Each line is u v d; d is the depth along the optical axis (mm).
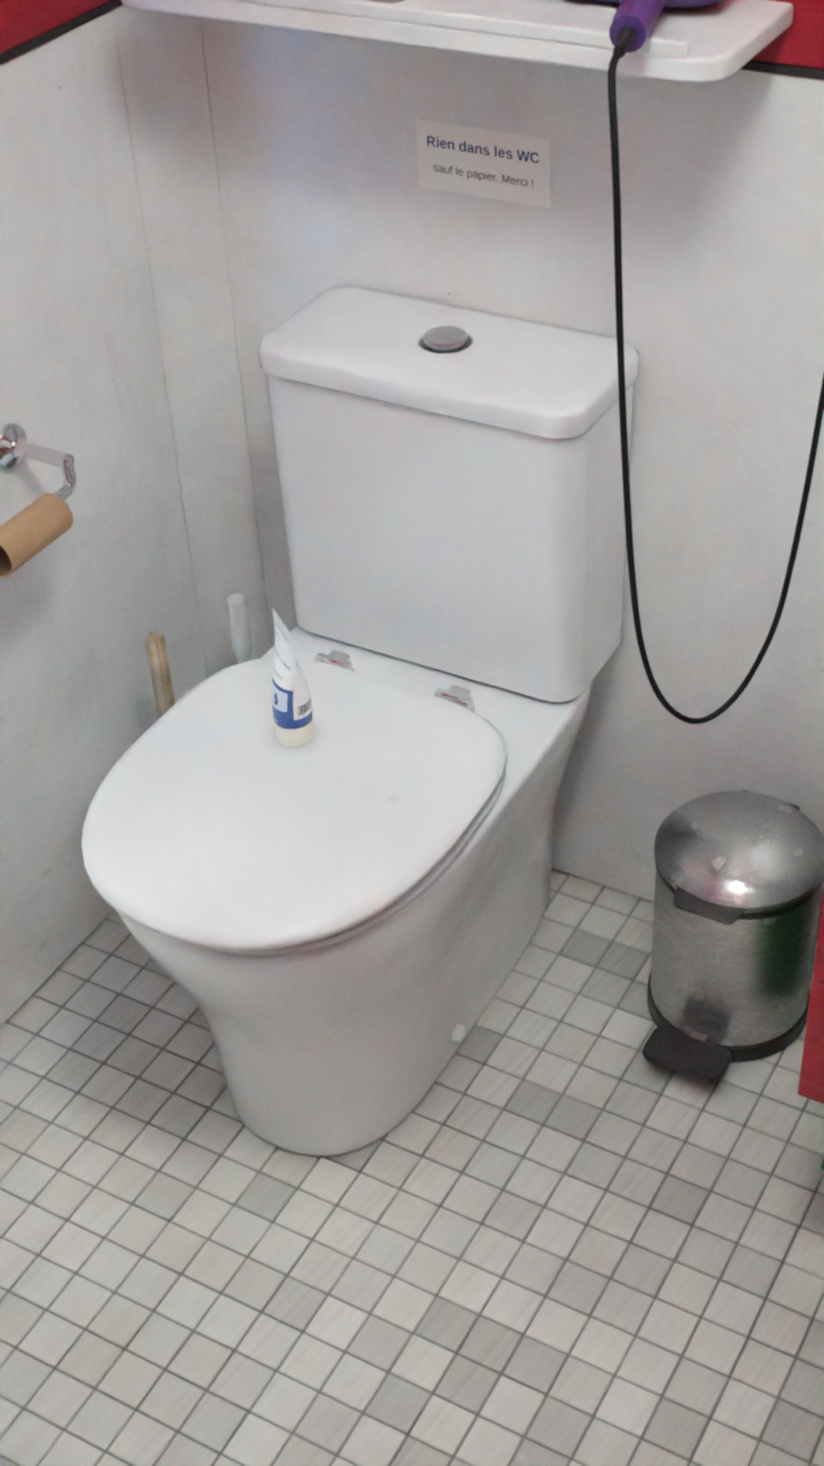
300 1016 1809
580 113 1763
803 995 2111
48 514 1865
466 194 1876
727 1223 1945
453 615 1981
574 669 1961
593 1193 1983
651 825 2253
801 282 1749
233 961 1716
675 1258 1917
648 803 2234
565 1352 1834
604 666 2145
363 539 1982
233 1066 1986
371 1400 1804
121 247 2004
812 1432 1753
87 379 2015
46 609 2062
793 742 2070
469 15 1575
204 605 2353
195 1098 2113
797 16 1609
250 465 2243
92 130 1909
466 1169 2017
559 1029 2171
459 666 2021
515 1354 1833
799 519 1803
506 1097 2093
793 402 1826
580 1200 1977
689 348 1850
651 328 1858
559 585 1887
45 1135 2080
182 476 2229
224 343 2149
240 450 2235
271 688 1955
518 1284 1899
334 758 1856
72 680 2144
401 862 1735
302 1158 2038
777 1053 2127
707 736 2128
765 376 1825
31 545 1843
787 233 1728
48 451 1896
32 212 1861
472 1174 2011
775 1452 1739
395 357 1854
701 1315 1862
